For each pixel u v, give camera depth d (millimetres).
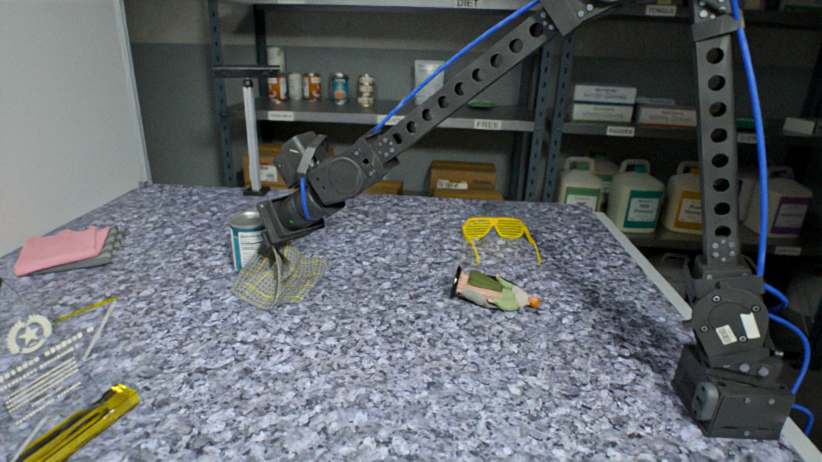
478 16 1988
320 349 688
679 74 2000
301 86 2069
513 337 729
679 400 606
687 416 579
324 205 698
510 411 582
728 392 524
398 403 590
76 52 1095
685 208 1815
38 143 1002
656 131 1654
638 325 769
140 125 1334
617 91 1663
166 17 2094
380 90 2133
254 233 839
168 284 848
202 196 1309
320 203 694
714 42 460
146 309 769
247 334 716
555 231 1144
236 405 577
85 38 1121
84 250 893
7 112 921
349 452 517
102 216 1147
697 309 524
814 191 2125
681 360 613
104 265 908
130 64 1268
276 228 744
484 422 564
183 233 1065
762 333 506
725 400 524
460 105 579
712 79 1995
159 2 2074
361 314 778
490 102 1956
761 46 1931
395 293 845
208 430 538
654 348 711
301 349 686
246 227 831
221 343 692
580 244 1074
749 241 1796
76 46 1094
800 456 521
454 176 2036
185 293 821
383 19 2024
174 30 2112
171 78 2192
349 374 638
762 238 476
